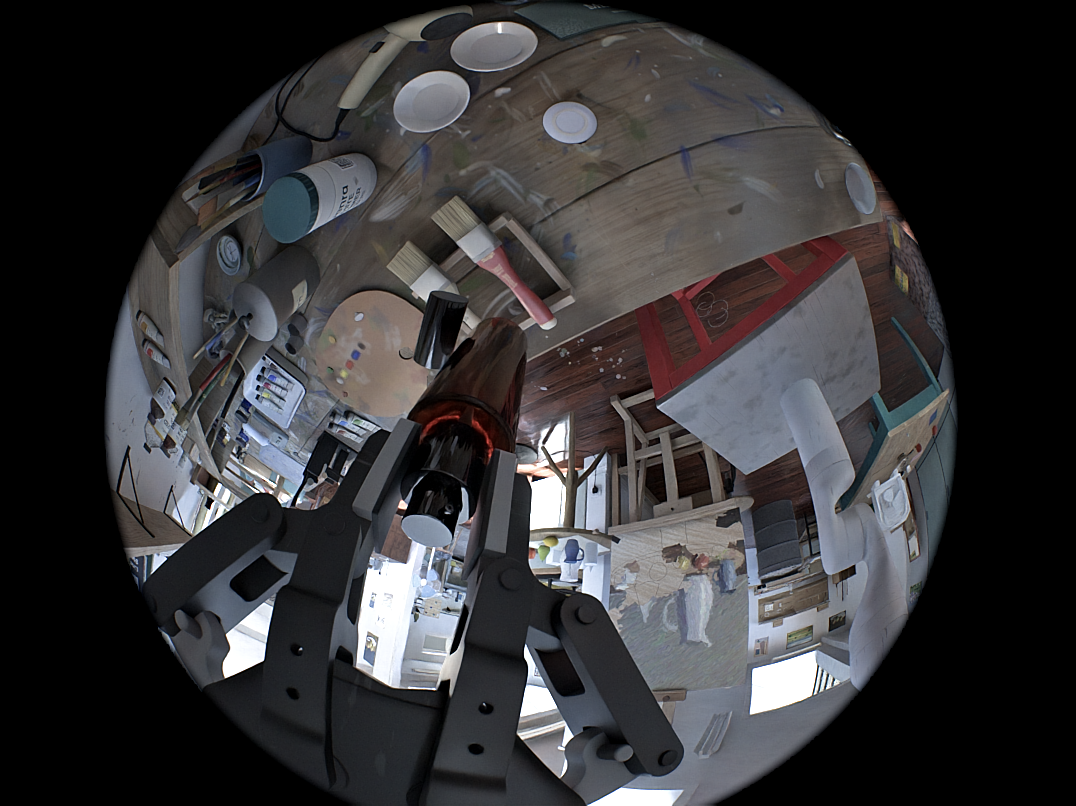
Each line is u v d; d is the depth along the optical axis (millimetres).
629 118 187
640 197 267
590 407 1919
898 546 2232
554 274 358
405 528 75
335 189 198
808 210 192
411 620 5129
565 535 1502
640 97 159
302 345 492
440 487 81
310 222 195
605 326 1435
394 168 251
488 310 425
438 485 81
